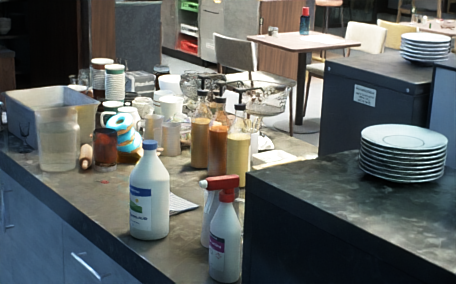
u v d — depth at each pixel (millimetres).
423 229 1332
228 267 1841
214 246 1846
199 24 8600
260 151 2849
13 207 2830
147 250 2013
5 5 7993
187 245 2051
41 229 2628
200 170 2625
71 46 6502
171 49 9260
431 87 1704
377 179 1568
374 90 1821
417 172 1510
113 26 6413
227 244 1824
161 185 2035
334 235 1387
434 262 1209
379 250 1300
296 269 1494
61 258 2517
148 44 6998
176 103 3103
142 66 7021
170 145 2744
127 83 3493
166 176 2051
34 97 3014
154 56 7067
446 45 1934
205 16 8472
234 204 2012
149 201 2034
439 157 1544
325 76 1953
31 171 2555
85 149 2660
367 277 1335
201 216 2243
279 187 1503
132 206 2059
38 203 2615
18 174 2639
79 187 2431
